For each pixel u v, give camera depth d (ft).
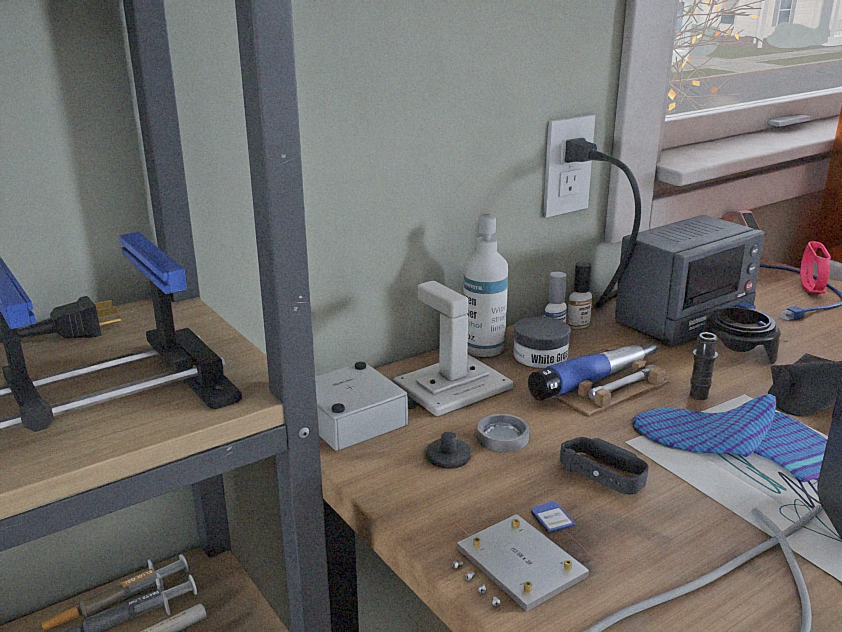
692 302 3.071
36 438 1.703
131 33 2.082
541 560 2.009
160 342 1.880
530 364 2.963
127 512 2.645
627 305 3.229
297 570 2.021
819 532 2.128
